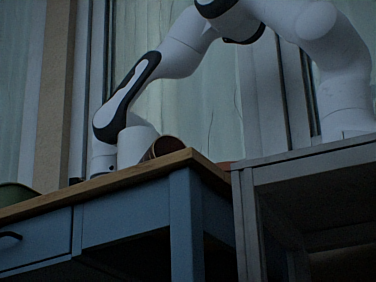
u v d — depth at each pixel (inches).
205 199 53.98
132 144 63.76
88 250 55.04
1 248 59.34
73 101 92.62
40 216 58.42
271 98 75.86
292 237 58.25
